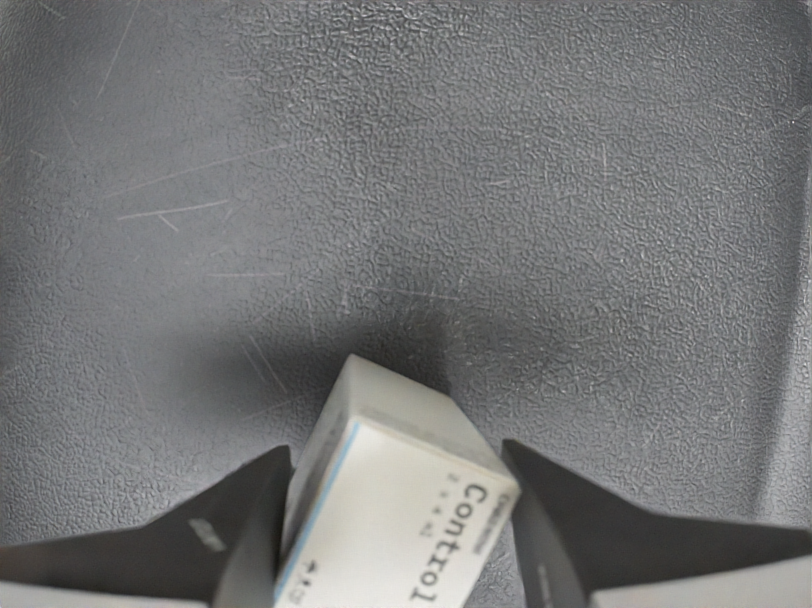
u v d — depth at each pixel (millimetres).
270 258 174
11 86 168
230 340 174
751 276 187
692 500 188
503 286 181
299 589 103
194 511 92
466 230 179
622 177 182
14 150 168
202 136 170
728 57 183
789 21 187
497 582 185
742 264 186
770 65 184
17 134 167
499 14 177
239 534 84
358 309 177
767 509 194
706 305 186
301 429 177
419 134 176
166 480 173
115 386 171
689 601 64
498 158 179
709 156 183
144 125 169
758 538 76
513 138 179
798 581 64
